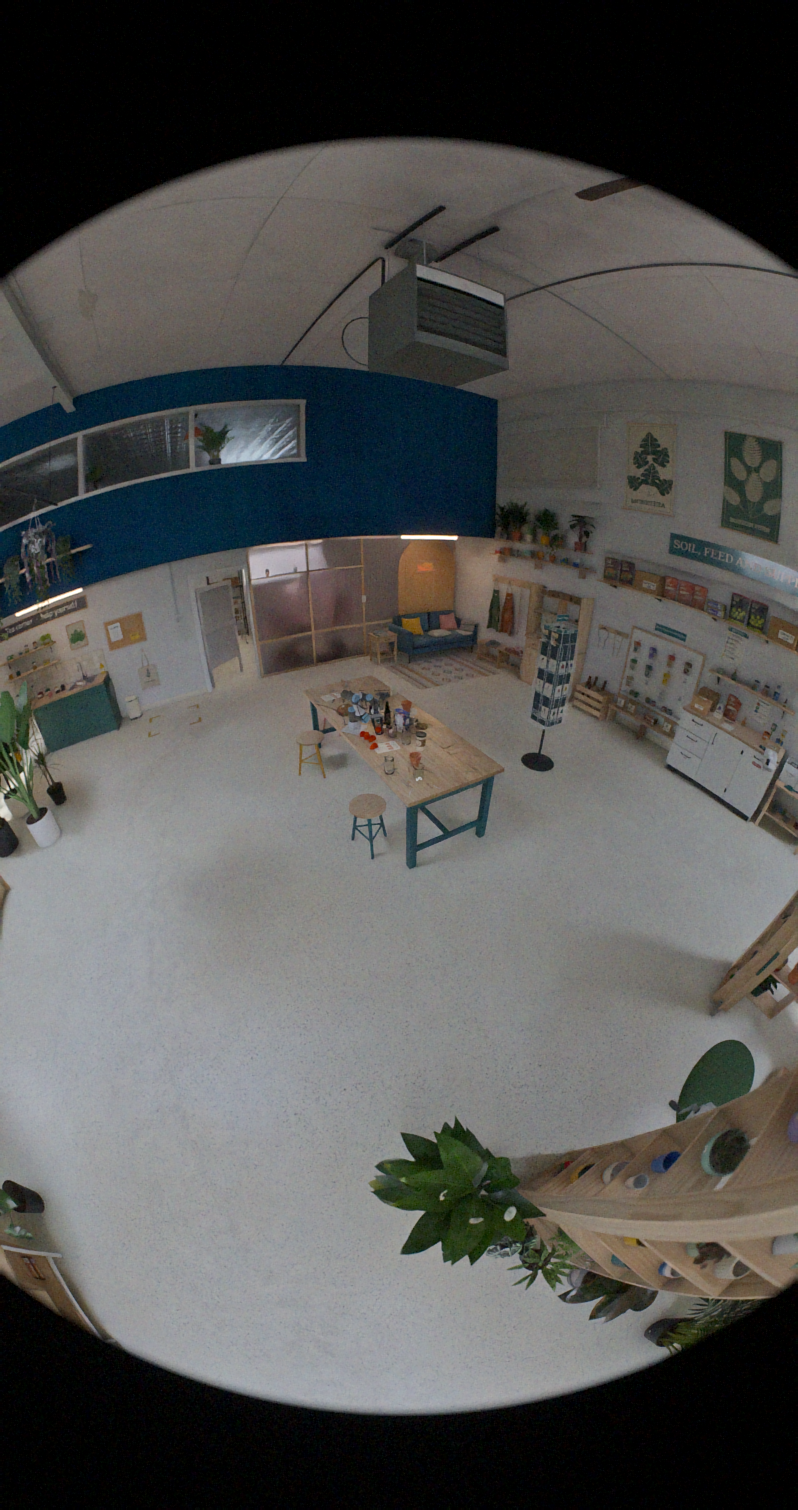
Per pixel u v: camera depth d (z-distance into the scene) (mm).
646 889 2972
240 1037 2021
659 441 3121
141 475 6101
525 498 5507
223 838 3536
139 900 2845
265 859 3338
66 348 1018
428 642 7321
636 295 1033
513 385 4073
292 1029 2110
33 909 2543
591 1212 546
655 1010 2066
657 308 1097
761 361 1007
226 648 6745
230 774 4415
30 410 1706
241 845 3469
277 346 2671
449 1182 888
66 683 4977
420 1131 1594
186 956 2472
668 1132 764
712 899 2782
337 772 4447
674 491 3376
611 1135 1419
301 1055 1968
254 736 5155
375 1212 1166
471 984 2402
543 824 3717
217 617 6281
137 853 3299
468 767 3161
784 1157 232
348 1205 1195
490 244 857
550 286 1306
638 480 3707
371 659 7608
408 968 2516
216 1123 1515
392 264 1242
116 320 1032
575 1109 1612
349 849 3465
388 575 10187
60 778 4336
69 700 4739
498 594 6905
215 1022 2082
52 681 4803
